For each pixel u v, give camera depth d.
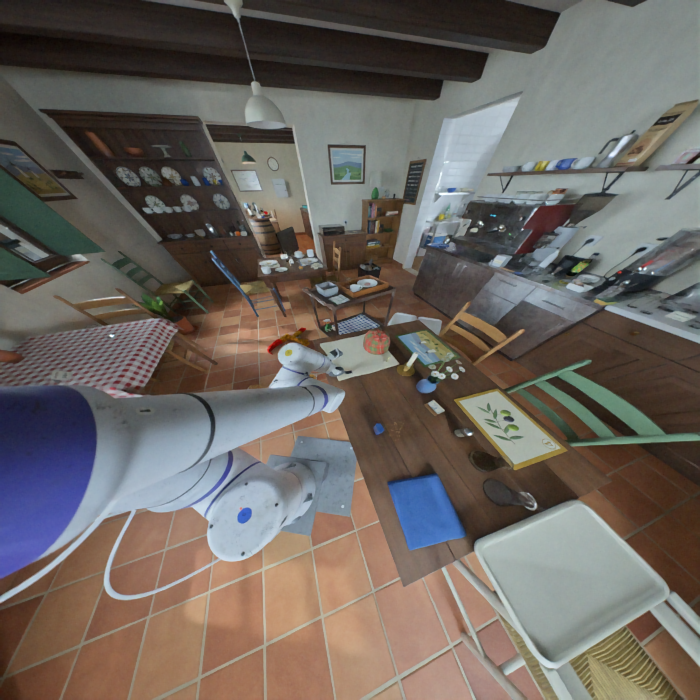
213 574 0.859
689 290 1.008
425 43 1.451
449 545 0.472
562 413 1.422
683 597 0.794
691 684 0.658
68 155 1.897
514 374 1.712
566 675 0.340
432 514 0.514
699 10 0.875
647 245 1.186
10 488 0.070
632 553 0.437
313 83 1.758
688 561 0.868
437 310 2.570
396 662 0.695
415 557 0.458
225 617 0.773
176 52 1.467
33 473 0.075
